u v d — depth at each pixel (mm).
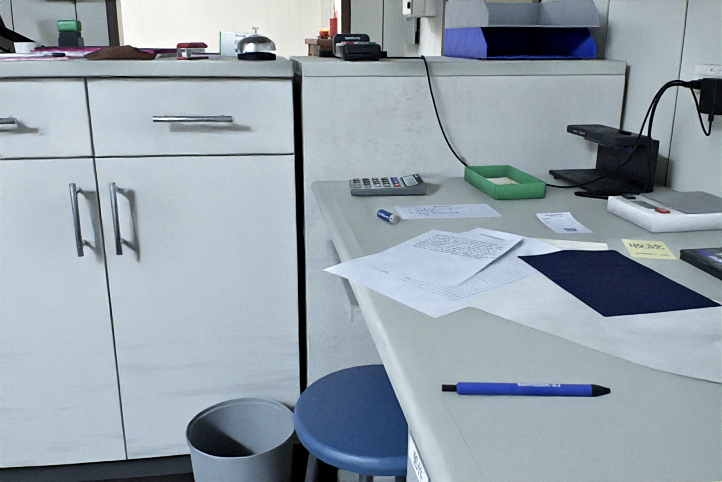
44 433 1500
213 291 1470
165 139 1364
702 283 818
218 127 1373
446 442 493
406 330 680
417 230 1037
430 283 808
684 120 1304
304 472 1645
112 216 1350
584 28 1541
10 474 1569
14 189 1344
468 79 1409
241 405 1474
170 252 1431
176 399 1528
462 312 726
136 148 1359
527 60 1462
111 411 1511
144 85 1328
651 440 497
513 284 805
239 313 1495
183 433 1555
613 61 1451
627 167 1333
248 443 1495
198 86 1345
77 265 1407
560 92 1450
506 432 506
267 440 1486
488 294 773
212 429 1450
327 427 1029
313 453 1005
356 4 3466
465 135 1443
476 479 452
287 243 1467
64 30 1613
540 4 1767
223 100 1360
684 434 504
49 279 1405
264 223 1446
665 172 1373
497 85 1423
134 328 1465
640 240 991
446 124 1429
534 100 1446
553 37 1699
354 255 915
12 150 1322
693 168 1283
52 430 1501
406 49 3567
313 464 1150
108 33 3310
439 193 1289
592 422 520
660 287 801
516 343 653
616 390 568
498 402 547
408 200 1232
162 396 1521
